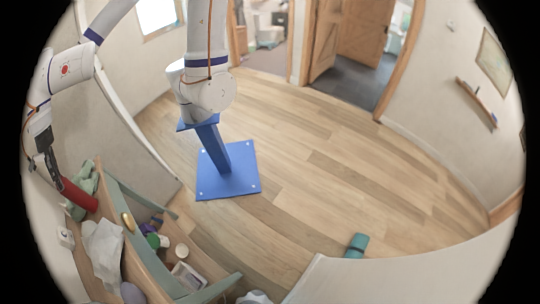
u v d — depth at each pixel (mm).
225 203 1066
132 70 1364
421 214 917
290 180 1172
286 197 1095
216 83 449
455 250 81
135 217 770
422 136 1269
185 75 432
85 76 127
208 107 477
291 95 1802
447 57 549
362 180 1154
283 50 2838
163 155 1311
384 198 1049
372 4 1536
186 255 666
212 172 1198
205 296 305
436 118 1014
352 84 2046
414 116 1215
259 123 1522
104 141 453
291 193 1112
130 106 1613
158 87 1906
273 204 1067
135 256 210
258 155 1305
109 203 269
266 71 2198
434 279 86
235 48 2055
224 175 1183
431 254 131
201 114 664
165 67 1821
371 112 1665
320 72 2115
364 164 1242
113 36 793
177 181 1061
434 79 803
